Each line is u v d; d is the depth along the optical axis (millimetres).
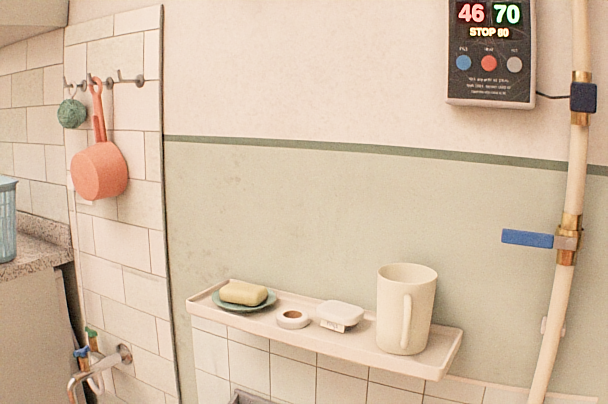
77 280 1155
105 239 1060
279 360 878
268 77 792
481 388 692
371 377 787
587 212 582
